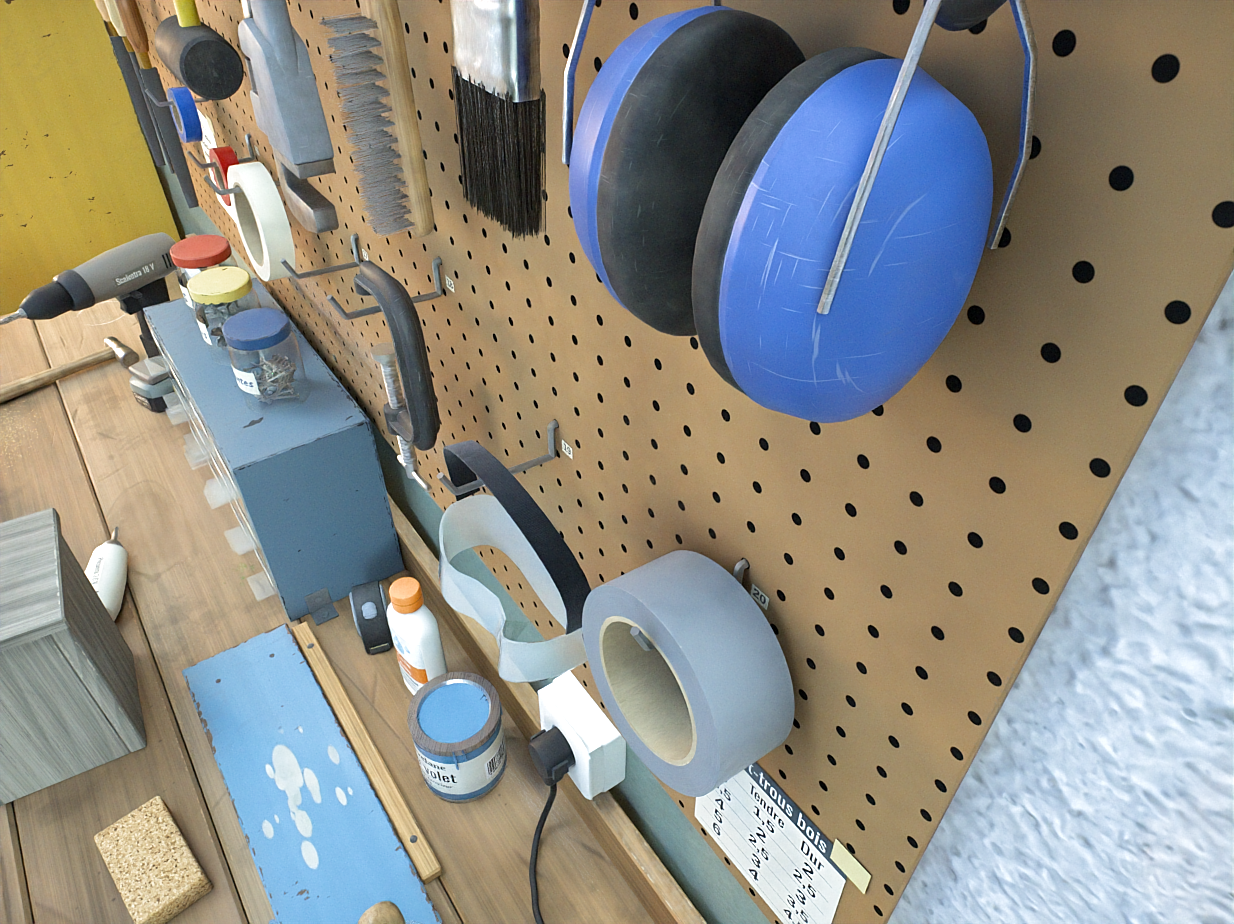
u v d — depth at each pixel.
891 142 0.188
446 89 0.495
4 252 1.719
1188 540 0.256
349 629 1.024
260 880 0.798
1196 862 0.297
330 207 0.602
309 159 0.576
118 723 0.864
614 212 0.242
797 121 0.195
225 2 0.817
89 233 1.790
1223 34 0.180
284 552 0.967
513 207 0.353
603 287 0.432
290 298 1.091
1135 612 0.280
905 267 0.199
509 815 0.848
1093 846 0.334
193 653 0.995
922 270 0.203
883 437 0.308
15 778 0.839
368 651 0.989
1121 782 0.311
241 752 0.874
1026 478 0.264
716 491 0.417
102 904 0.781
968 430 0.275
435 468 0.825
